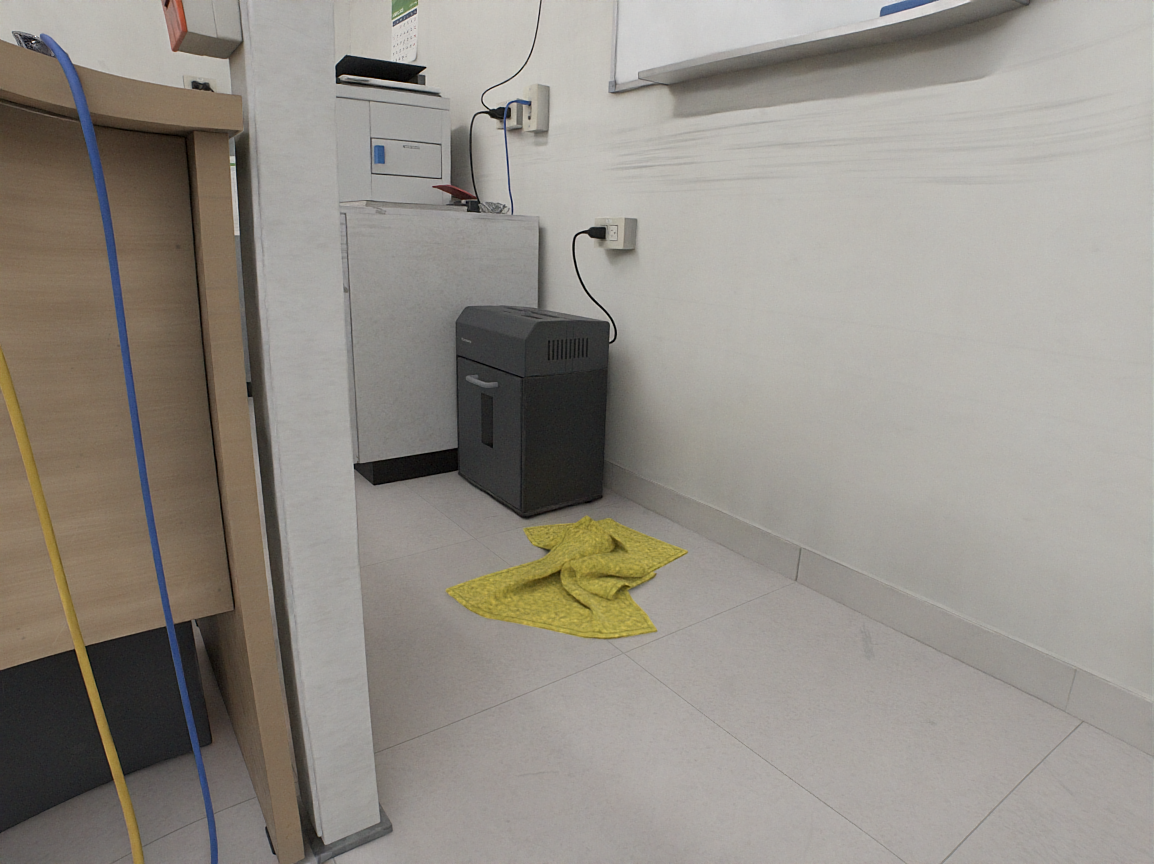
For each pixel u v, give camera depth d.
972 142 0.999
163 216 0.527
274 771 0.656
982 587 1.078
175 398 0.565
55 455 0.521
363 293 1.670
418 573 1.355
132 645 0.770
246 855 0.713
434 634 1.150
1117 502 0.911
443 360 1.839
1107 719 0.954
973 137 0.997
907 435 1.154
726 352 1.456
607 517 1.662
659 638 1.163
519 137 1.987
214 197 0.513
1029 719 0.972
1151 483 0.881
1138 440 0.885
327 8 0.530
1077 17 0.895
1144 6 0.858
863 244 1.172
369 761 0.726
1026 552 1.015
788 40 1.131
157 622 0.596
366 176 1.946
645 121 1.561
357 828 0.737
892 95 1.088
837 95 1.168
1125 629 0.926
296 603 0.636
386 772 0.845
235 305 0.541
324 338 0.594
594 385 1.648
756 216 1.347
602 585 1.280
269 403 0.586
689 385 1.558
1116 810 0.838
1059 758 0.901
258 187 0.539
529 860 0.728
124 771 0.799
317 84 0.540
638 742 0.918
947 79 1.015
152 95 0.458
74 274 0.502
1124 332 0.881
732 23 1.310
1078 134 0.896
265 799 0.701
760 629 1.202
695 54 1.397
